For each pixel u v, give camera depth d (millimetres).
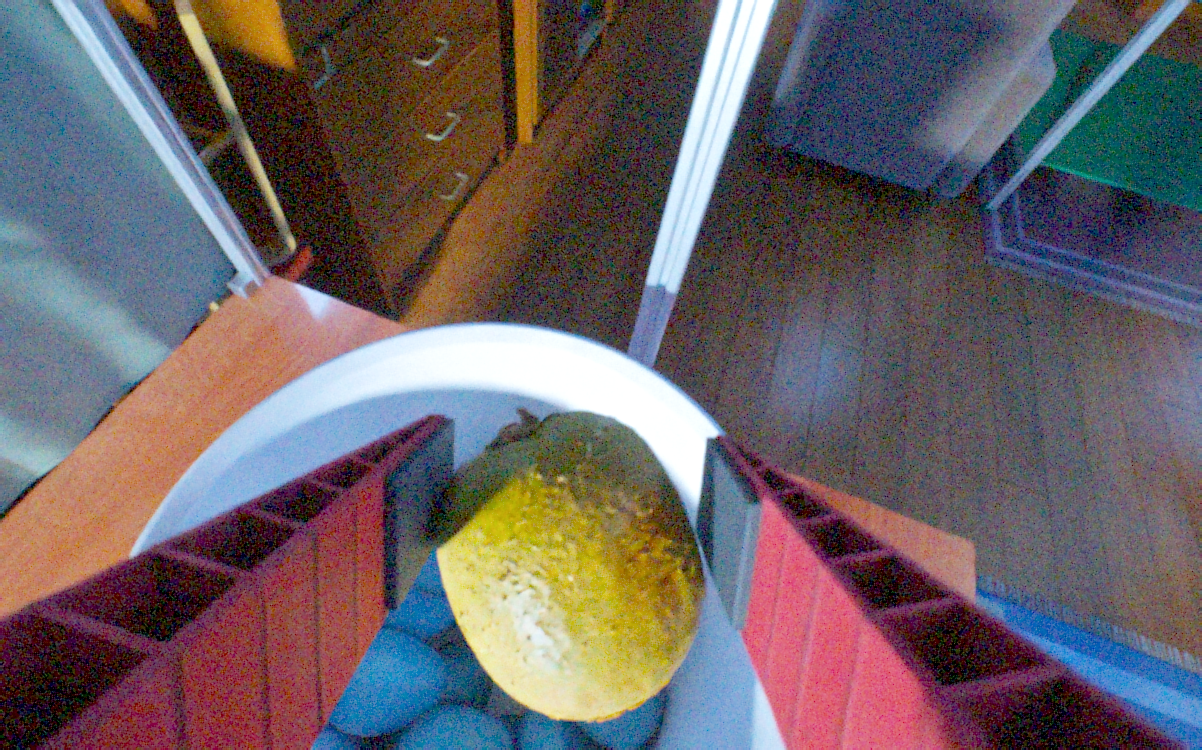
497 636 87
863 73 1664
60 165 408
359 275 1440
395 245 1439
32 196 393
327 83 1018
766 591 75
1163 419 1657
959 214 2086
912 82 1643
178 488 225
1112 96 2245
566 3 1828
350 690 311
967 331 1764
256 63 972
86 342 467
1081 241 2073
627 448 95
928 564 516
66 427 474
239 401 528
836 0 1592
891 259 1908
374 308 1557
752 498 80
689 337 1626
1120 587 1355
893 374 1636
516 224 1798
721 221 1916
